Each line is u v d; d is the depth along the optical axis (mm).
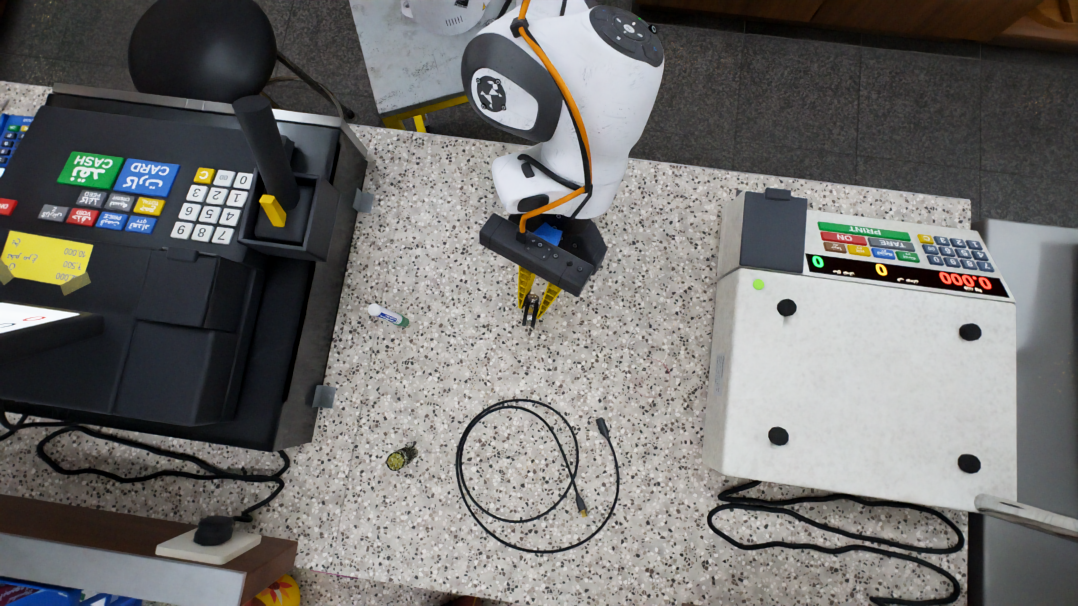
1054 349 713
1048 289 726
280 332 634
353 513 699
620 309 735
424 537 692
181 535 634
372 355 732
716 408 653
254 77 1128
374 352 733
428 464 707
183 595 564
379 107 962
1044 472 688
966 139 1704
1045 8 1649
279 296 641
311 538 695
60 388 549
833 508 686
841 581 672
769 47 1772
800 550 679
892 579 671
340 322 741
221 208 608
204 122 681
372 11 994
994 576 669
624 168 502
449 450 709
